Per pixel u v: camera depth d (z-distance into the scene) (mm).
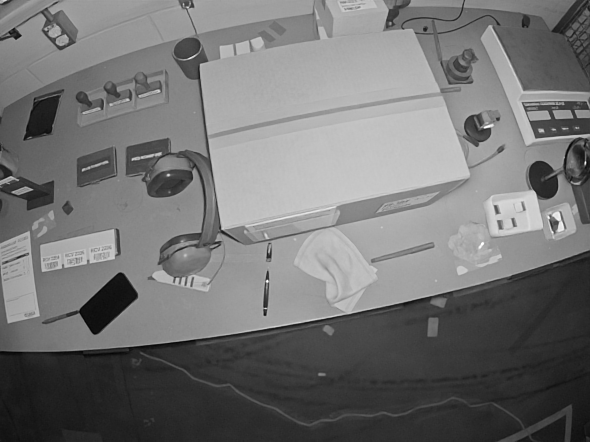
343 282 655
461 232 705
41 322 667
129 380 1479
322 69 549
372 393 1471
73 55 733
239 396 1471
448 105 765
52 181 731
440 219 711
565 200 719
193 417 1448
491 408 1440
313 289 685
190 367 1496
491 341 1508
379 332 1526
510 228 694
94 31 682
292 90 541
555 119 712
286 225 570
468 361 1492
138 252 701
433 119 531
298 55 555
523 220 707
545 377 1459
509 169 734
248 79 546
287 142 523
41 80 767
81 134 759
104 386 1469
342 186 509
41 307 674
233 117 532
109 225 712
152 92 749
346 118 531
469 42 805
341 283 650
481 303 1545
